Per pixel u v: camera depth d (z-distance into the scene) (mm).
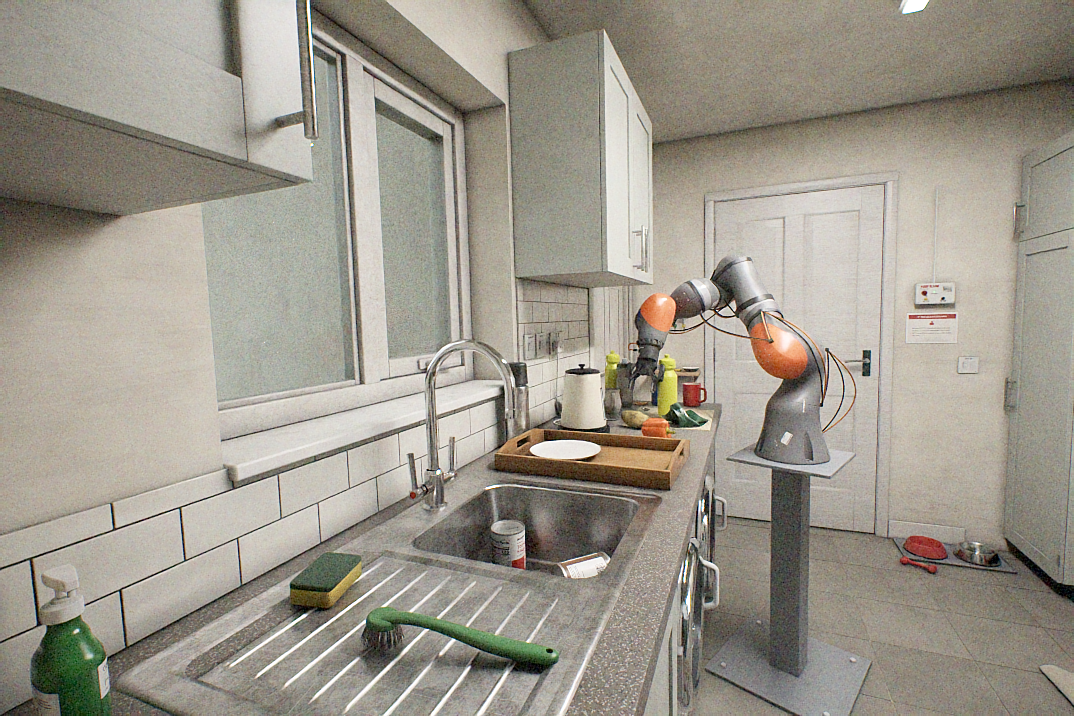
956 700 1641
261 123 439
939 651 1877
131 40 346
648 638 608
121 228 614
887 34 1959
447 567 802
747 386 3058
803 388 1684
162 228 657
